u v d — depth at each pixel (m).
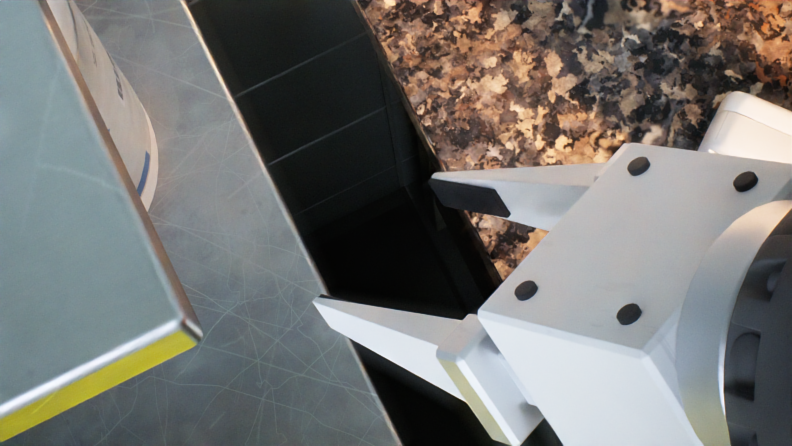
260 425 0.796
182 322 0.300
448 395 1.689
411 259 1.712
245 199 0.813
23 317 0.301
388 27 0.822
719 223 0.533
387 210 1.721
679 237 0.538
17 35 0.310
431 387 1.691
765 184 0.535
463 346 0.570
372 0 0.824
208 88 0.822
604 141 0.807
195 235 0.811
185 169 0.817
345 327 0.647
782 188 0.530
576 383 0.546
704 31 0.812
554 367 0.549
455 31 0.819
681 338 0.511
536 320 0.543
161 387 0.801
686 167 0.560
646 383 0.517
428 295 1.705
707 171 0.554
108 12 0.831
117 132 0.719
